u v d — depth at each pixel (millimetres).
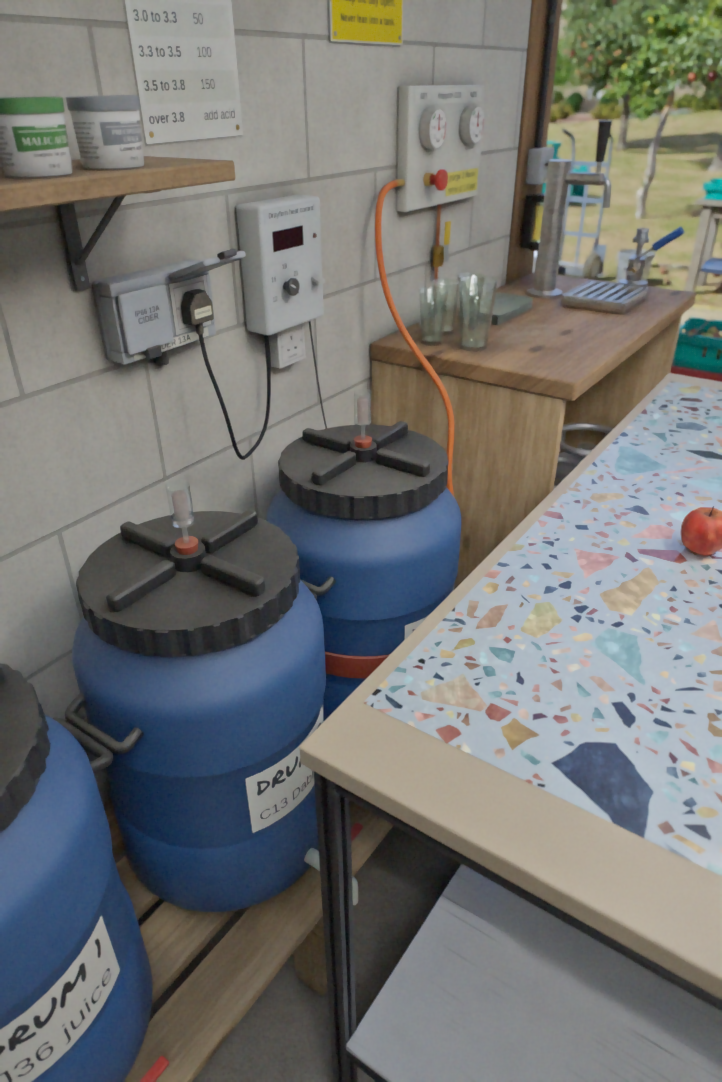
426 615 1406
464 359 1605
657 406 1652
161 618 969
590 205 10637
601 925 653
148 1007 1077
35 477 1112
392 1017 1179
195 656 991
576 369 1539
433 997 1204
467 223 1931
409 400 1732
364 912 1570
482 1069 1115
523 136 2027
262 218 1250
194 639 958
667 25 8233
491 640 963
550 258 2017
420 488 1289
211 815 1103
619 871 679
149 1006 1084
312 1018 1392
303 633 1086
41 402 1083
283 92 1281
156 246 1164
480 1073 1111
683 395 1707
